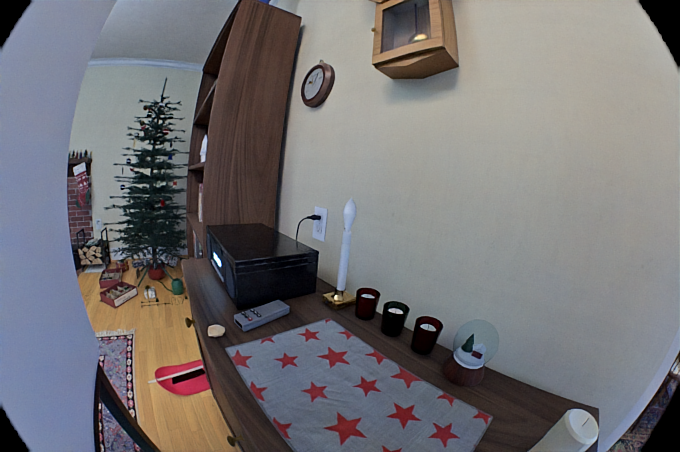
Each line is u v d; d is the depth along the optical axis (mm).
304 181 875
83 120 1387
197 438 596
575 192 250
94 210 1764
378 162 601
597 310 204
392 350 419
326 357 385
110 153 1780
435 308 486
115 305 1260
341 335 460
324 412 261
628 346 122
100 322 1028
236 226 798
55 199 155
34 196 100
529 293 323
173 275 2104
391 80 540
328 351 404
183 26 1296
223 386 275
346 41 656
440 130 456
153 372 870
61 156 158
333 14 697
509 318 351
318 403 277
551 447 86
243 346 380
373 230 627
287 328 464
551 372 256
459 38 371
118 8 644
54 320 119
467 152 415
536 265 316
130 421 245
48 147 117
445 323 465
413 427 232
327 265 788
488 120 369
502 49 303
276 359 362
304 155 870
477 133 392
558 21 170
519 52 276
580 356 213
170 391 762
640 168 126
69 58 92
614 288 180
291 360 366
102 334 930
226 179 828
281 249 593
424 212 506
